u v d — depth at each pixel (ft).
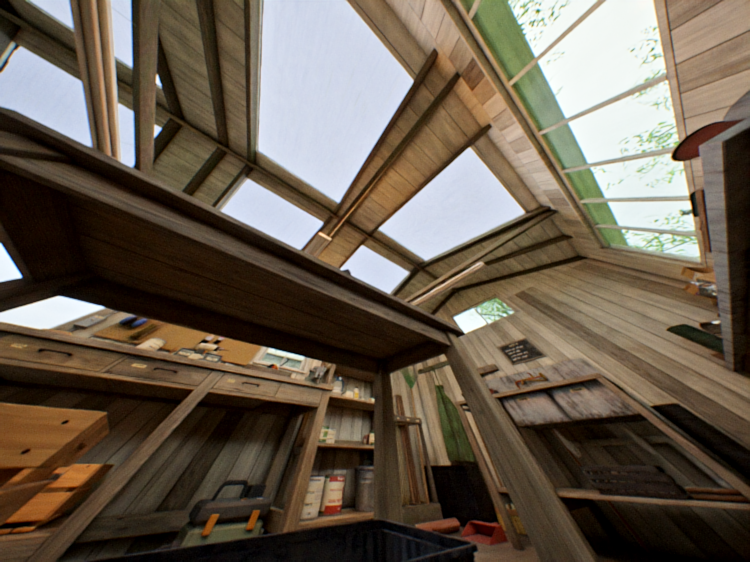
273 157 6.566
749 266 1.663
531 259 8.060
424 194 6.551
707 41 1.737
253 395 3.523
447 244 8.515
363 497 3.931
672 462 3.466
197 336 5.121
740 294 1.940
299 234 8.265
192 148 6.298
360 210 7.727
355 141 5.520
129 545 2.592
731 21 1.590
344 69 4.233
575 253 7.260
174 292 1.795
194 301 1.894
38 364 2.443
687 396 3.784
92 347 2.847
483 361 7.373
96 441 0.897
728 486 2.936
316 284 1.467
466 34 2.993
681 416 3.407
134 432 3.349
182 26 4.125
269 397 3.647
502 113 3.814
